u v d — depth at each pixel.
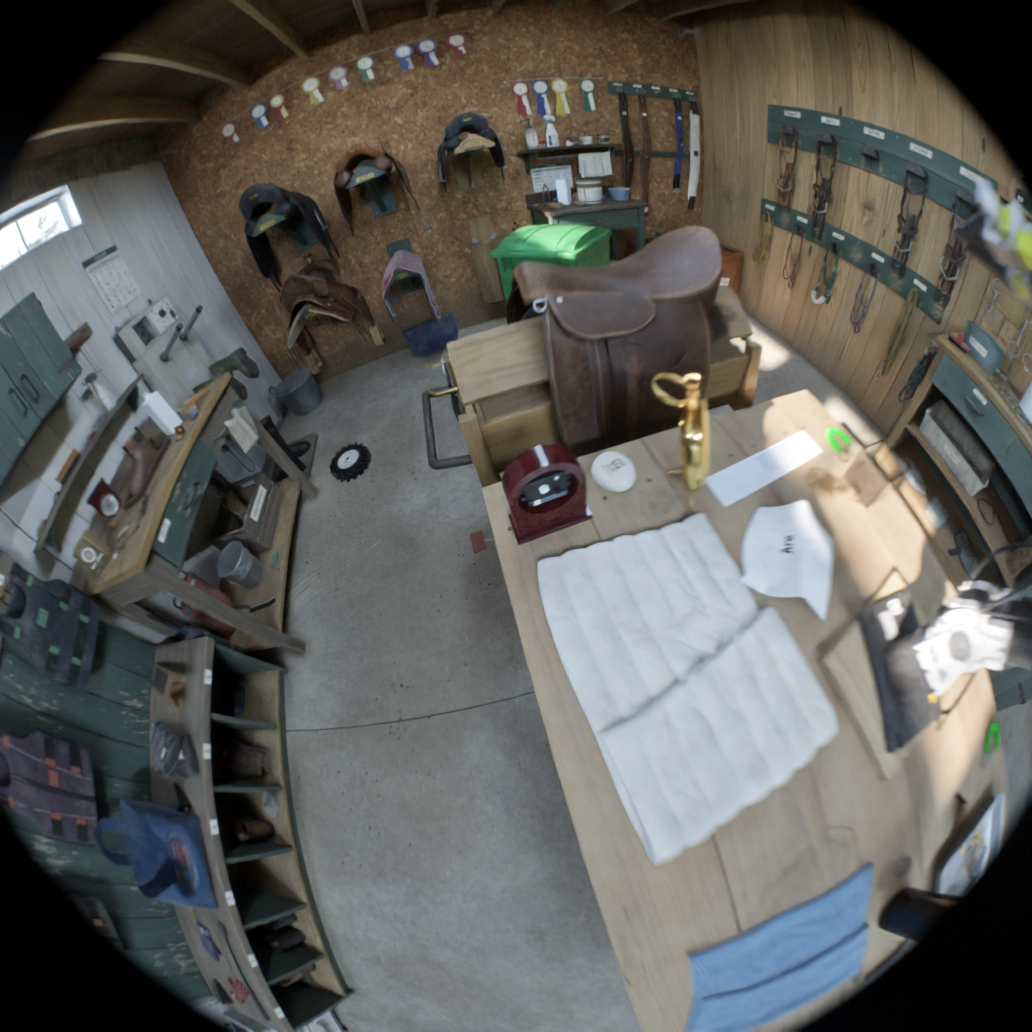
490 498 0.563
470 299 2.456
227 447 1.625
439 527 1.531
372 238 1.888
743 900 0.160
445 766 0.950
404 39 0.814
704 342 0.603
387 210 1.741
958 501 0.827
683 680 0.344
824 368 1.671
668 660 0.364
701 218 2.154
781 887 0.151
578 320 0.578
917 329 0.859
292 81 0.815
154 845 0.313
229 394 1.188
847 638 0.300
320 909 0.571
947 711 0.172
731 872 0.192
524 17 0.787
